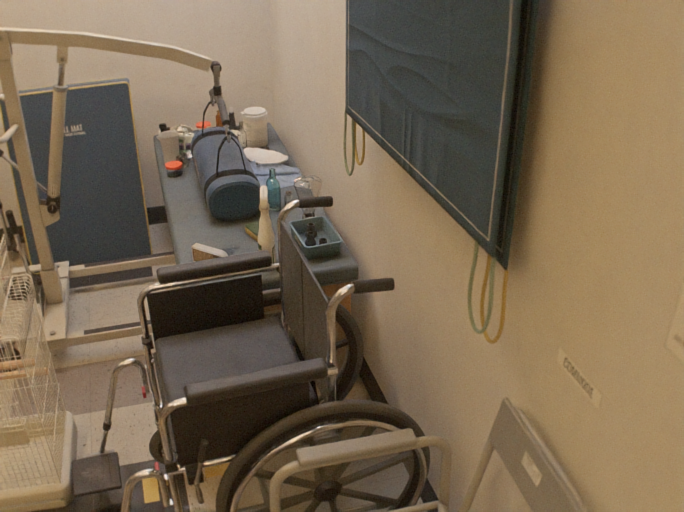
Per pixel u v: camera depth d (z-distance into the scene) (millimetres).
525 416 1482
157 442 2342
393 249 2263
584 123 1191
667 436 1091
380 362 2588
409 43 1668
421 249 2027
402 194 2109
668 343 1059
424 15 1559
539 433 1506
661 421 1101
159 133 3508
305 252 2530
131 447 2506
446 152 1565
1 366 2075
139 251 3589
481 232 1459
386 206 2266
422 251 2022
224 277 2152
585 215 1232
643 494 1169
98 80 3300
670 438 1084
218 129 3164
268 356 2038
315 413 1799
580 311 1291
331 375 1774
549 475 1350
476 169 1437
